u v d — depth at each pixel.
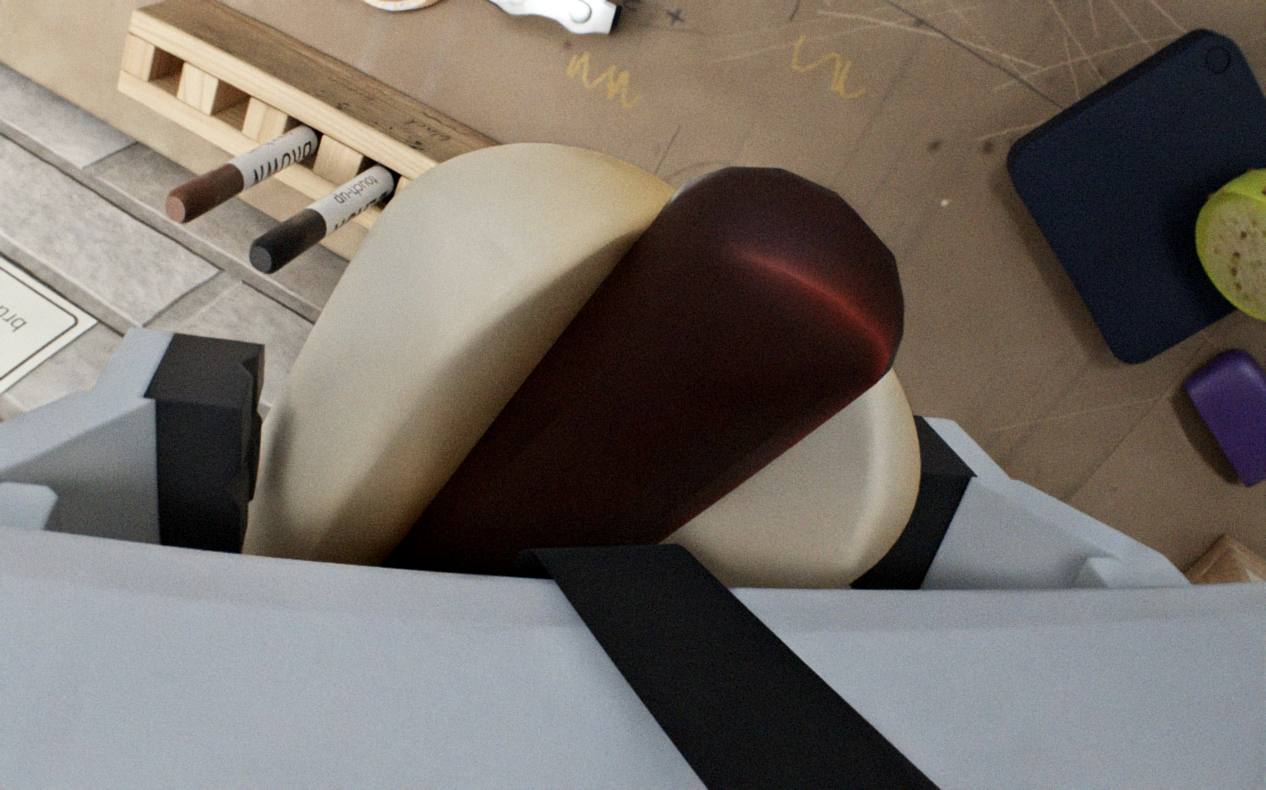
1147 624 0.062
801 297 0.066
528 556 0.059
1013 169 0.340
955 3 0.332
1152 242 0.337
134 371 0.078
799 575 0.087
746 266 0.066
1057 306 0.380
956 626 0.058
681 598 0.052
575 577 0.053
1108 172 0.330
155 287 0.394
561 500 0.087
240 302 0.414
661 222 0.074
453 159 0.083
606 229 0.073
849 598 0.059
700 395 0.073
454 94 0.403
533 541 0.092
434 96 0.405
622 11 0.367
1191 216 0.328
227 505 0.082
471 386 0.079
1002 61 0.338
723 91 0.374
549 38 0.380
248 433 0.085
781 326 0.067
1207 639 0.062
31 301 0.349
